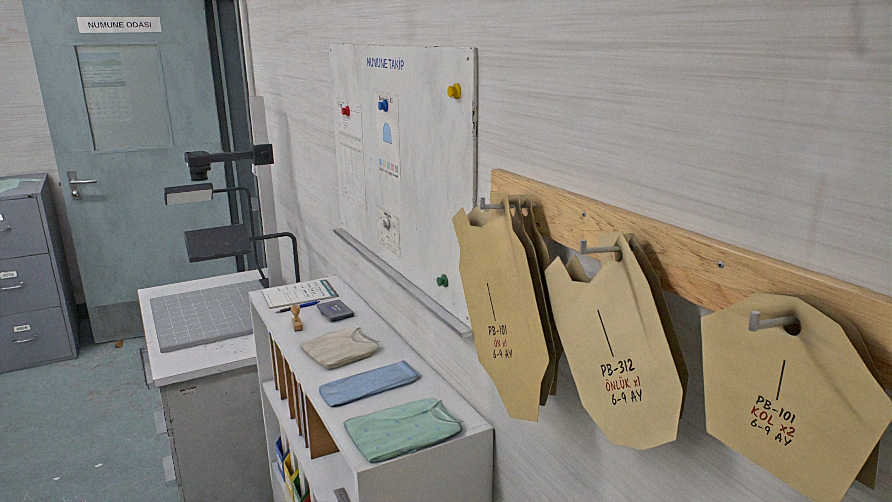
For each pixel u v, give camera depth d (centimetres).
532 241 101.1
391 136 153.1
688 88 74.3
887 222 57.2
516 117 106.7
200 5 361.0
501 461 131.9
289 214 267.4
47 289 361.5
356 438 126.7
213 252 209.7
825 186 61.7
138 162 373.7
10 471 281.7
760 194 68.2
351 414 136.6
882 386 55.9
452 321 136.0
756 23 65.4
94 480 275.5
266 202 255.1
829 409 58.3
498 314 105.6
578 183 95.0
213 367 219.7
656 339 76.8
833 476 59.0
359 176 178.2
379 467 120.7
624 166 85.8
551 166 100.3
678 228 78.2
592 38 87.3
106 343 397.9
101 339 396.2
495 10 107.1
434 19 126.6
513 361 103.7
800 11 61.1
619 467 97.3
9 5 364.4
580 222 92.9
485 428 131.4
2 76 372.3
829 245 62.3
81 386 349.4
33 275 356.1
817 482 60.6
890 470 60.6
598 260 93.8
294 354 162.4
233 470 236.5
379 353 162.5
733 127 69.8
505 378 106.9
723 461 78.8
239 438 233.8
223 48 377.4
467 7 114.9
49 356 372.1
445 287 140.0
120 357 380.4
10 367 364.1
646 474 92.0
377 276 181.6
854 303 59.1
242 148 399.1
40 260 355.6
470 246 110.5
